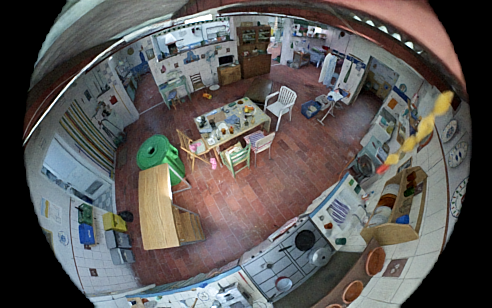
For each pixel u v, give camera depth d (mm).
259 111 2481
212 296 679
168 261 1387
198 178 2437
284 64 5809
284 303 564
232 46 3945
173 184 2259
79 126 1335
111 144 2592
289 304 520
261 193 2263
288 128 3221
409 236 231
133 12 484
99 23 277
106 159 2154
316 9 1082
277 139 3013
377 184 1367
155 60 2860
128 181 2261
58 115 673
